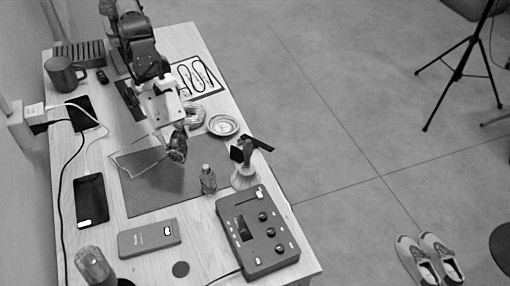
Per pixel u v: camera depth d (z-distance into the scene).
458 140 2.224
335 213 1.925
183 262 0.956
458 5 3.016
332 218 1.907
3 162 0.901
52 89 1.372
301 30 2.934
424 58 2.702
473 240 1.832
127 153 1.185
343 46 2.801
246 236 0.963
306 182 2.044
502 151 2.171
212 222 1.031
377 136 2.248
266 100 2.449
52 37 2.068
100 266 0.761
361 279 1.715
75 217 1.045
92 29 2.120
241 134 1.231
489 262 1.764
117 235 0.993
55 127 1.256
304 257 0.967
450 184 2.033
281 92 2.496
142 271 0.948
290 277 0.935
